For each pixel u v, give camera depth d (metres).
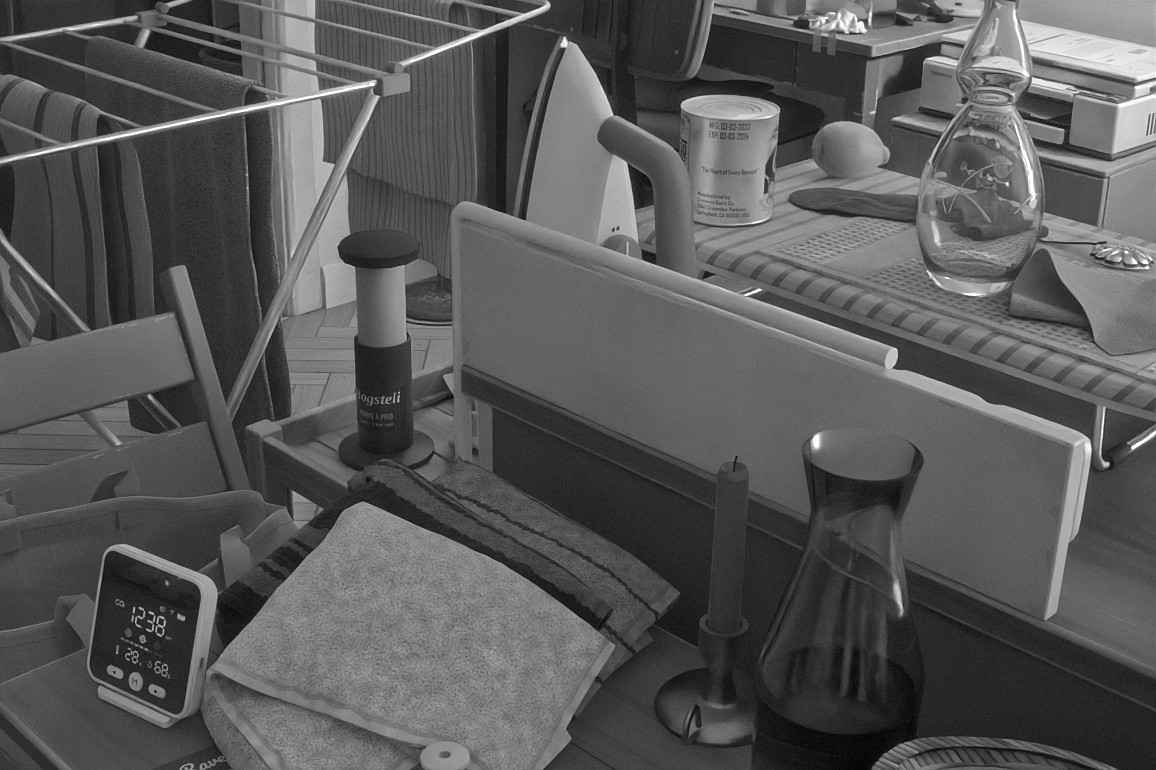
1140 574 0.971
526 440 1.229
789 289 1.198
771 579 1.081
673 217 1.142
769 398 1.026
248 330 1.861
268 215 1.811
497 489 1.133
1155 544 1.005
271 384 1.910
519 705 0.956
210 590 0.976
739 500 0.950
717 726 0.992
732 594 0.976
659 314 1.077
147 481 1.522
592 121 1.172
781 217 1.319
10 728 0.999
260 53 3.402
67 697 1.017
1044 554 0.906
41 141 1.708
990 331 1.097
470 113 2.050
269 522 1.300
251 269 1.802
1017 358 1.069
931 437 0.941
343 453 1.709
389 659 0.950
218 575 1.263
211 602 0.977
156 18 2.103
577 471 1.196
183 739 0.981
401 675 0.945
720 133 1.260
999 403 1.201
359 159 2.187
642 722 1.010
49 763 0.964
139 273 1.714
